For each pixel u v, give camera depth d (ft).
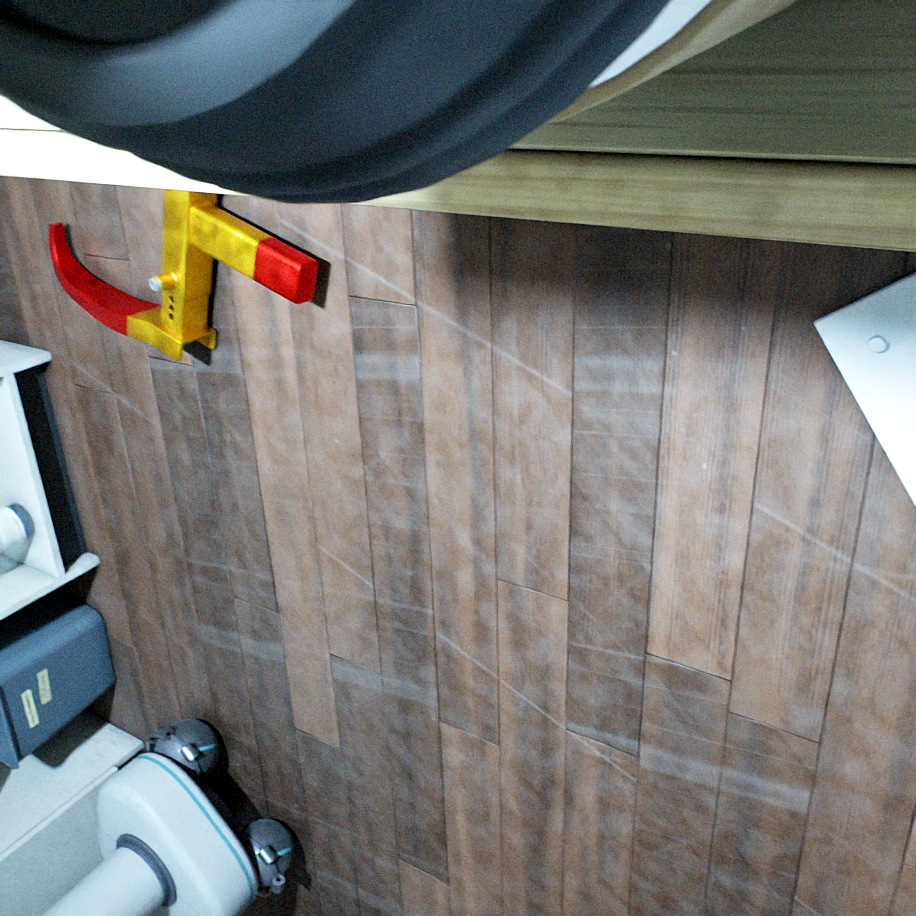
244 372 5.147
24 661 6.574
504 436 4.308
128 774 6.315
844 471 3.479
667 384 3.745
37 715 6.766
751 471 3.688
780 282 3.341
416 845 5.998
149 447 5.936
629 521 4.105
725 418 3.662
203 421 5.520
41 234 5.697
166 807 6.166
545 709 4.855
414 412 4.560
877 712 3.790
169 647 6.781
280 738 6.413
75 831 7.093
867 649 3.707
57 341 6.049
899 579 3.522
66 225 5.524
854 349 3.249
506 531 4.528
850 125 0.402
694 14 0.195
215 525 5.863
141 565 6.549
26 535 6.415
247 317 4.962
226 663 6.427
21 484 6.330
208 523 5.897
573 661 4.615
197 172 0.180
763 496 3.701
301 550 5.480
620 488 4.064
